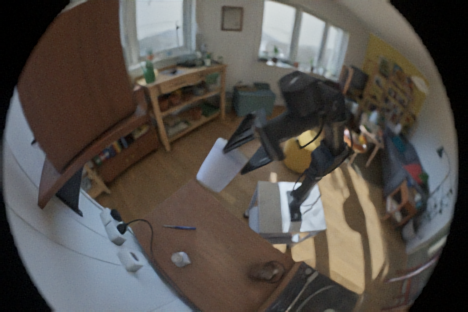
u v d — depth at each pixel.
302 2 1.016
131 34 0.855
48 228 0.079
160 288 0.345
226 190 1.409
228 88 2.230
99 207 0.355
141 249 0.516
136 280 0.266
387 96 1.726
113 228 0.333
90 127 0.148
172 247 0.507
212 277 0.443
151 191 1.343
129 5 0.535
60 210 0.144
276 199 0.762
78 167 0.143
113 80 0.144
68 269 0.075
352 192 1.414
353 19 1.005
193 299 0.375
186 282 0.419
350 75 1.874
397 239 0.852
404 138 1.471
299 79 0.200
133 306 0.153
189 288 0.404
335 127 0.279
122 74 0.151
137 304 0.171
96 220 0.303
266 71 2.089
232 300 0.383
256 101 2.073
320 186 1.470
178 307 0.306
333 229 1.133
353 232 1.081
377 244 0.916
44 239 0.056
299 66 2.120
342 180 1.534
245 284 0.428
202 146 1.783
